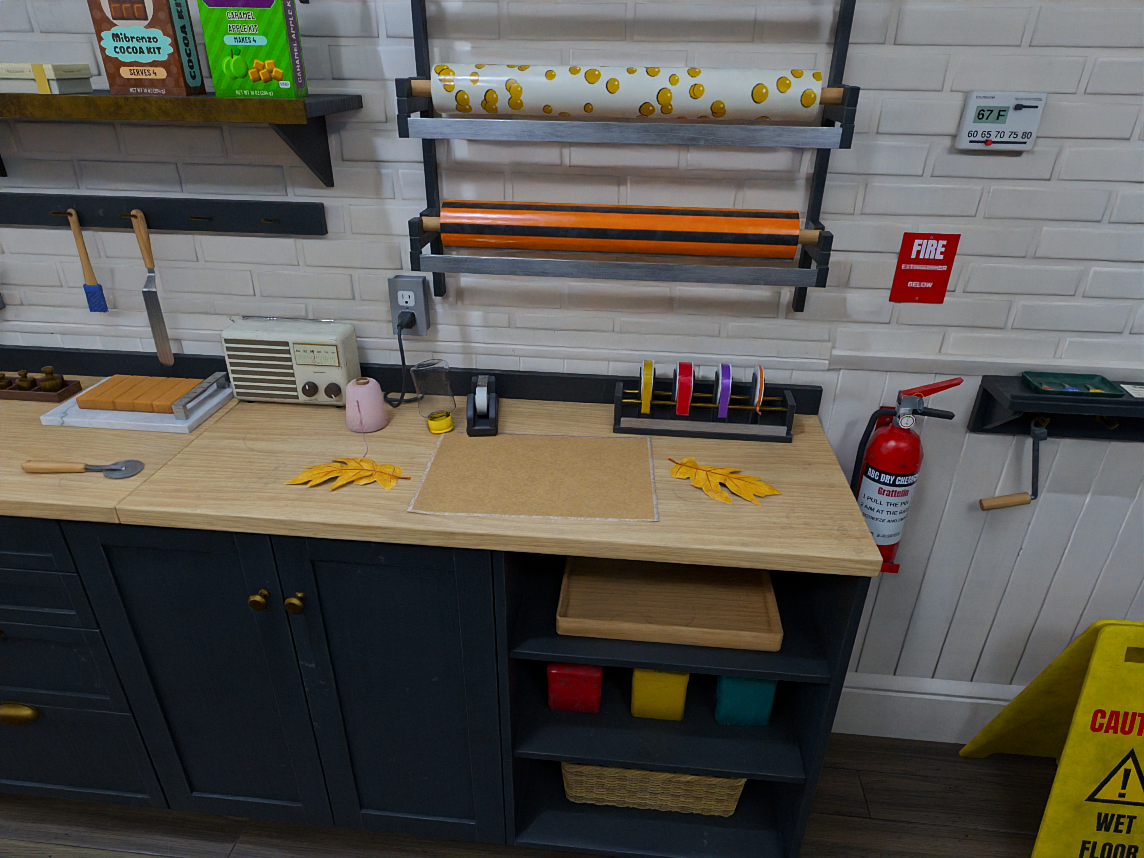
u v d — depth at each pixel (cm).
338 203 138.7
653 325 143.5
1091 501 152.0
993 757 182.0
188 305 151.4
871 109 122.0
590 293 141.7
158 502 115.4
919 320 137.9
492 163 132.2
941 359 139.1
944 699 179.2
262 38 111.4
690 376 133.4
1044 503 153.3
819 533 110.3
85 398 139.5
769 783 161.5
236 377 144.3
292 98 115.1
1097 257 129.5
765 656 125.3
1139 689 139.2
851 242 132.4
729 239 120.4
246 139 134.4
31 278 152.0
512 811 144.5
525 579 142.0
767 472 126.3
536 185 133.2
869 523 146.0
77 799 156.9
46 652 136.8
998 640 171.3
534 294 142.9
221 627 129.1
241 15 110.0
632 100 112.8
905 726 184.7
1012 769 179.0
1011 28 115.0
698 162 128.7
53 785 156.3
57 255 149.3
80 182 141.8
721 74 111.0
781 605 137.0
